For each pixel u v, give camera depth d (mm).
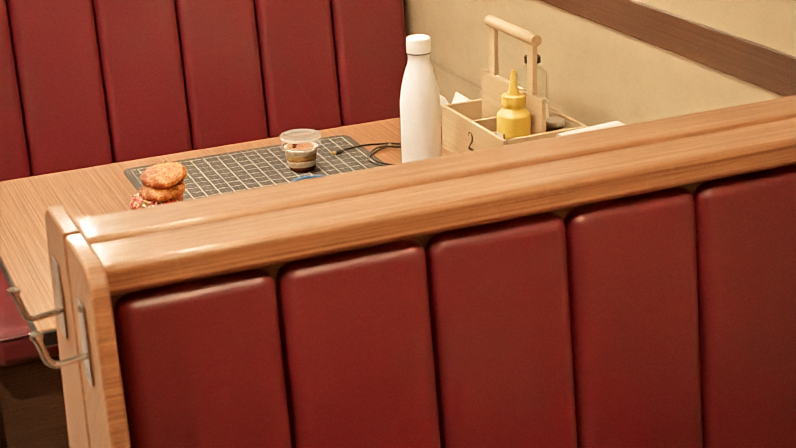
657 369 1820
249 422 1620
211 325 1580
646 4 2532
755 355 1876
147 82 3239
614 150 1812
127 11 3191
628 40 2613
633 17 2571
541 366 1753
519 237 1707
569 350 1768
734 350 1861
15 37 3116
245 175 2723
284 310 1620
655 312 1802
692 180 1769
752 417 1894
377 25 3423
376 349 1663
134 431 1581
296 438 1660
